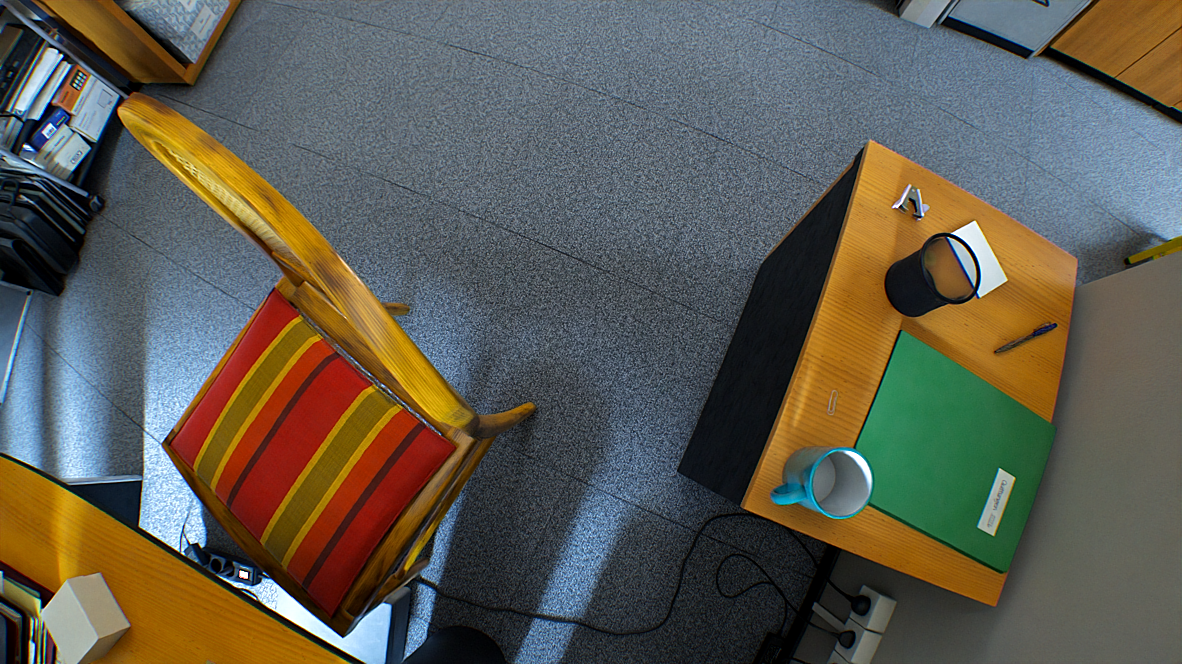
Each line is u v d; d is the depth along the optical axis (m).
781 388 0.660
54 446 1.205
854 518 0.585
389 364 0.345
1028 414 0.594
